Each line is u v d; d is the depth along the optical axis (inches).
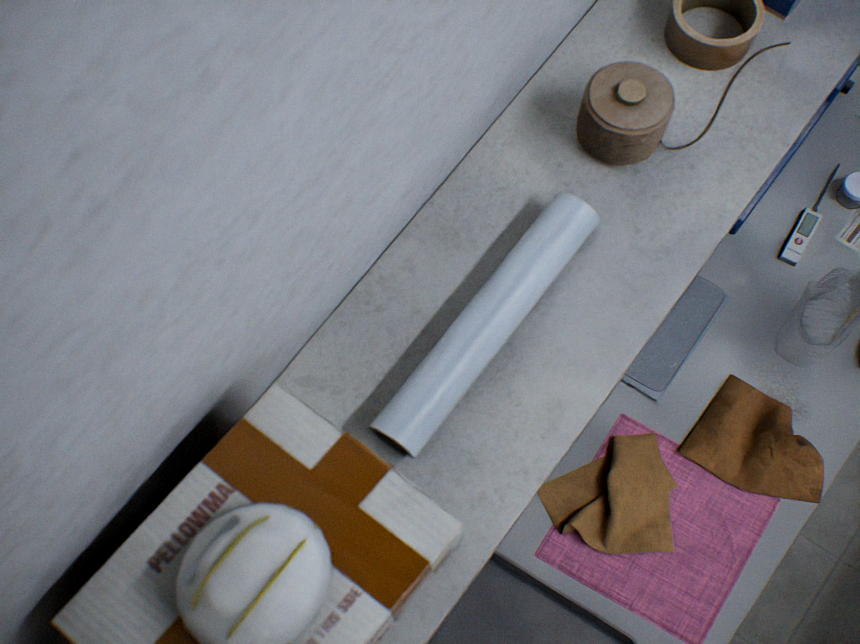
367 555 32.56
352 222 36.80
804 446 69.60
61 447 28.06
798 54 45.01
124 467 32.77
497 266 41.76
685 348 73.92
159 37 20.50
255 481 33.38
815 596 101.67
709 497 70.59
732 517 70.12
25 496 28.03
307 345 40.70
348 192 34.63
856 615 101.03
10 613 32.20
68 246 22.32
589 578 68.84
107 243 23.60
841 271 76.15
